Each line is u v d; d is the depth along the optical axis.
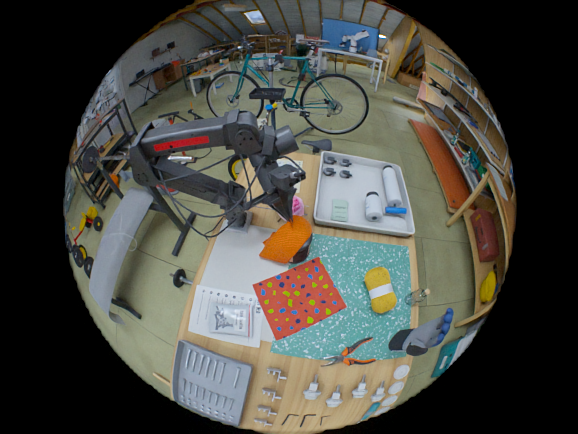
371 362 0.362
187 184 0.421
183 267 1.261
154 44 2.717
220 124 0.334
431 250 1.323
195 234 1.429
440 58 1.649
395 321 0.435
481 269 0.884
